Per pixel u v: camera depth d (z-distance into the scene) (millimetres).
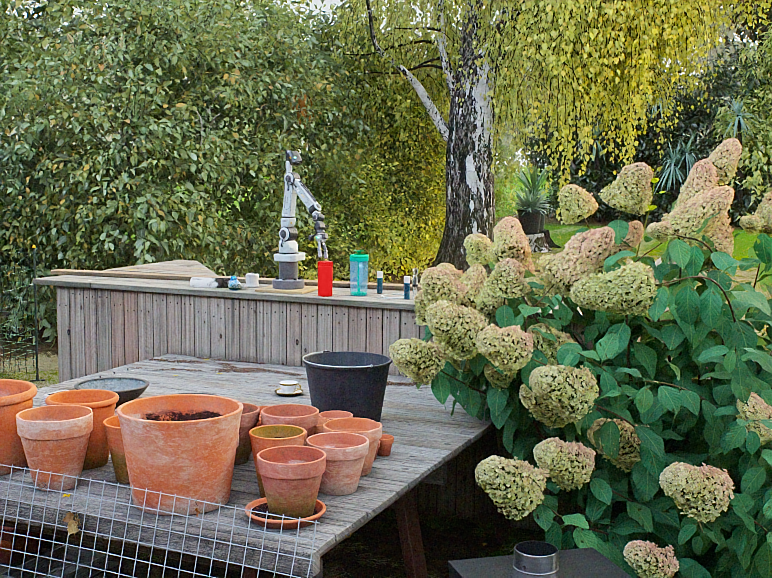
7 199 10050
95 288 5807
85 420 3227
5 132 9916
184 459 2972
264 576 2908
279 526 2898
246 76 11279
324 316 5235
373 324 5129
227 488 3110
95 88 9830
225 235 10884
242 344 5451
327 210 12874
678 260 3708
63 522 3073
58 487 3228
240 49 11292
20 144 9495
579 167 26246
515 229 4256
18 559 4370
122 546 3196
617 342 3680
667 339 3882
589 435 3709
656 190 25894
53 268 9797
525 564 3075
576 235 3939
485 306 4066
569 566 3135
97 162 9435
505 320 3915
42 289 9572
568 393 3466
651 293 3577
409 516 3847
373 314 5124
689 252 3712
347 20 14107
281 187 12257
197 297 5534
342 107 13858
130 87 9808
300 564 2753
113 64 9611
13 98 9898
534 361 3795
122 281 5860
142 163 9134
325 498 3190
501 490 3440
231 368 5230
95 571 4230
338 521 2982
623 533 3611
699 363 3887
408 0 15507
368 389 4003
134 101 9384
